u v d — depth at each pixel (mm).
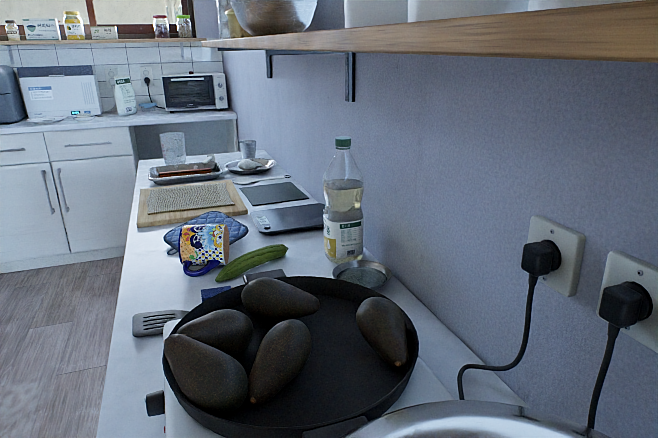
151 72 3076
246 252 1101
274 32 1118
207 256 996
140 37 3061
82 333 2204
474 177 682
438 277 816
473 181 685
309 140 1459
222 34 1650
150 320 823
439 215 787
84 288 2614
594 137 481
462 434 231
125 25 3049
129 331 805
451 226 756
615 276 467
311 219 1248
